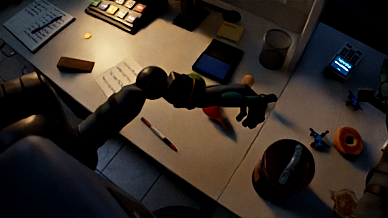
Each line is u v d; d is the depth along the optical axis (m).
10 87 0.197
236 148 0.618
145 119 0.660
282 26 0.828
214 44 0.788
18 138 0.167
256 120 0.463
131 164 1.388
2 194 0.123
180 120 0.663
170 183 1.328
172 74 0.350
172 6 0.899
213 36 0.811
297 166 0.441
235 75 0.728
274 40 0.794
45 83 0.215
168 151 0.622
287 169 0.424
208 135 0.639
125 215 0.145
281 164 0.446
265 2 0.794
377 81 0.701
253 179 0.552
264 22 0.839
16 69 1.800
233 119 0.658
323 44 0.782
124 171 1.369
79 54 0.802
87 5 0.938
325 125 0.636
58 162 0.134
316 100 0.676
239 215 0.538
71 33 0.858
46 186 0.125
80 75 0.756
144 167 1.377
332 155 0.594
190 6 0.782
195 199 1.280
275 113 0.661
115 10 0.861
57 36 0.857
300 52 0.655
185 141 0.633
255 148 0.616
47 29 0.863
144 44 0.806
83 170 0.146
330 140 0.614
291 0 0.698
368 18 0.904
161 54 0.780
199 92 0.440
